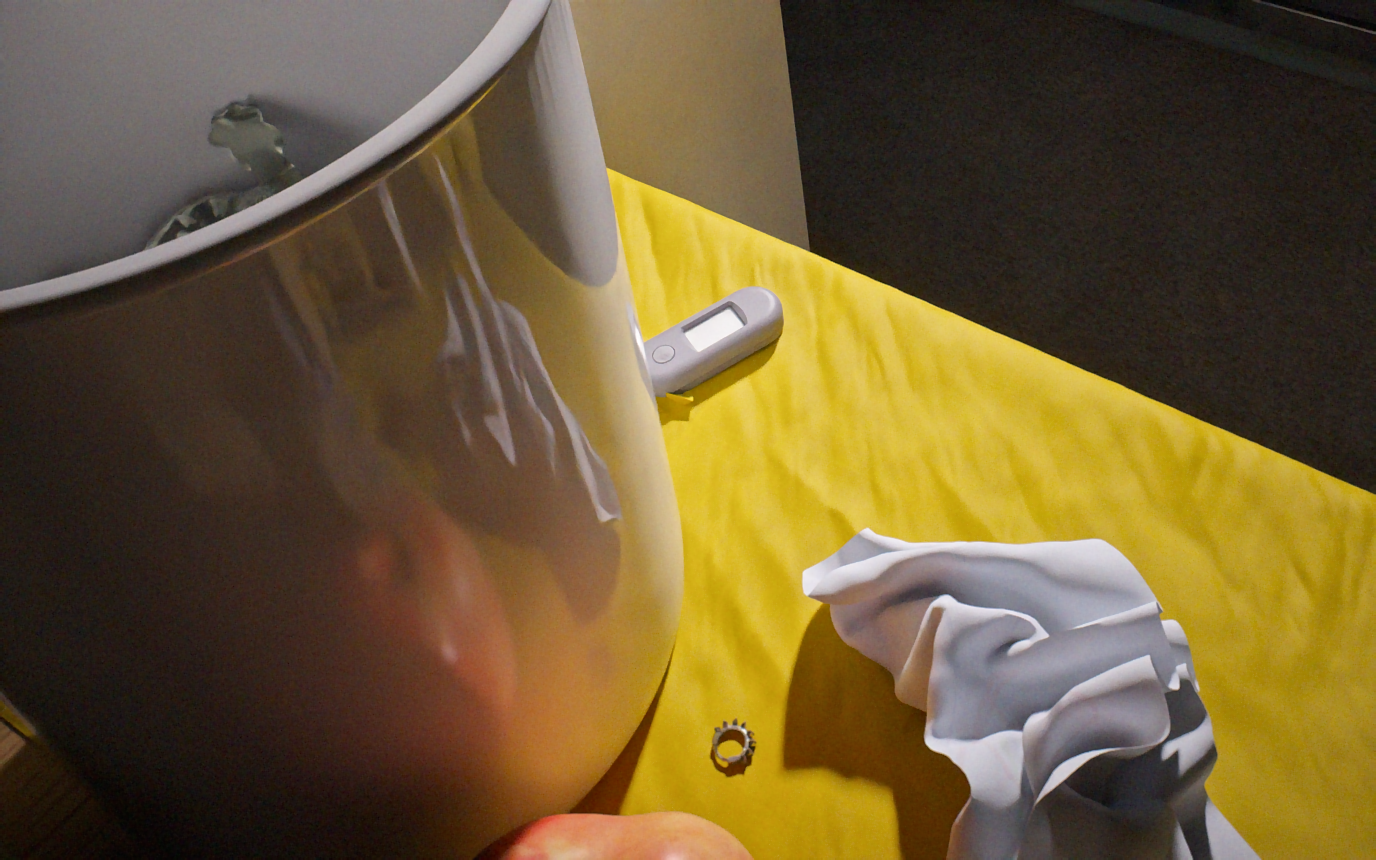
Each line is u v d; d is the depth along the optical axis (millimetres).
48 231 410
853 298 572
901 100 1968
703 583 476
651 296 582
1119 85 1970
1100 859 363
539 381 328
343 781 346
